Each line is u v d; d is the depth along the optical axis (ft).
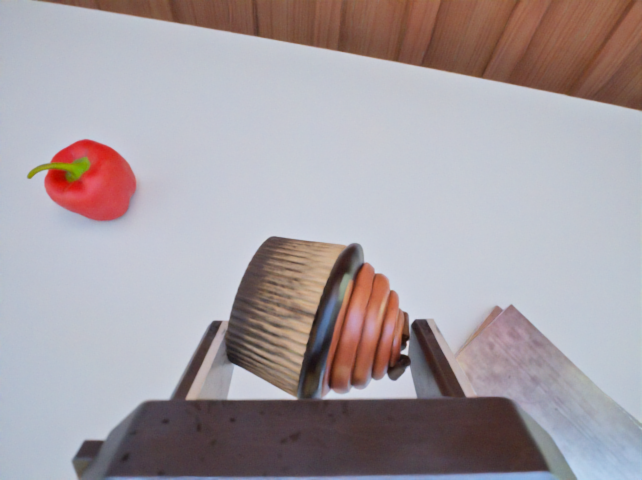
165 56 1.965
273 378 0.491
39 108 1.764
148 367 1.289
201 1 2.310
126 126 1.745
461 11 2.066
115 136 1.716
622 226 1.663
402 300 1.450
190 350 1.322
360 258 0.513
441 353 0.462
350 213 1.608
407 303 1.446
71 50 1.949
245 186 1.637
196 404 0.331
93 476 0.293
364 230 1.575
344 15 2.213
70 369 1.270
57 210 1.532
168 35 2.040
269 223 1.564
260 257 0.500
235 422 0.314
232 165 1.681
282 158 1.715
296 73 1.964
